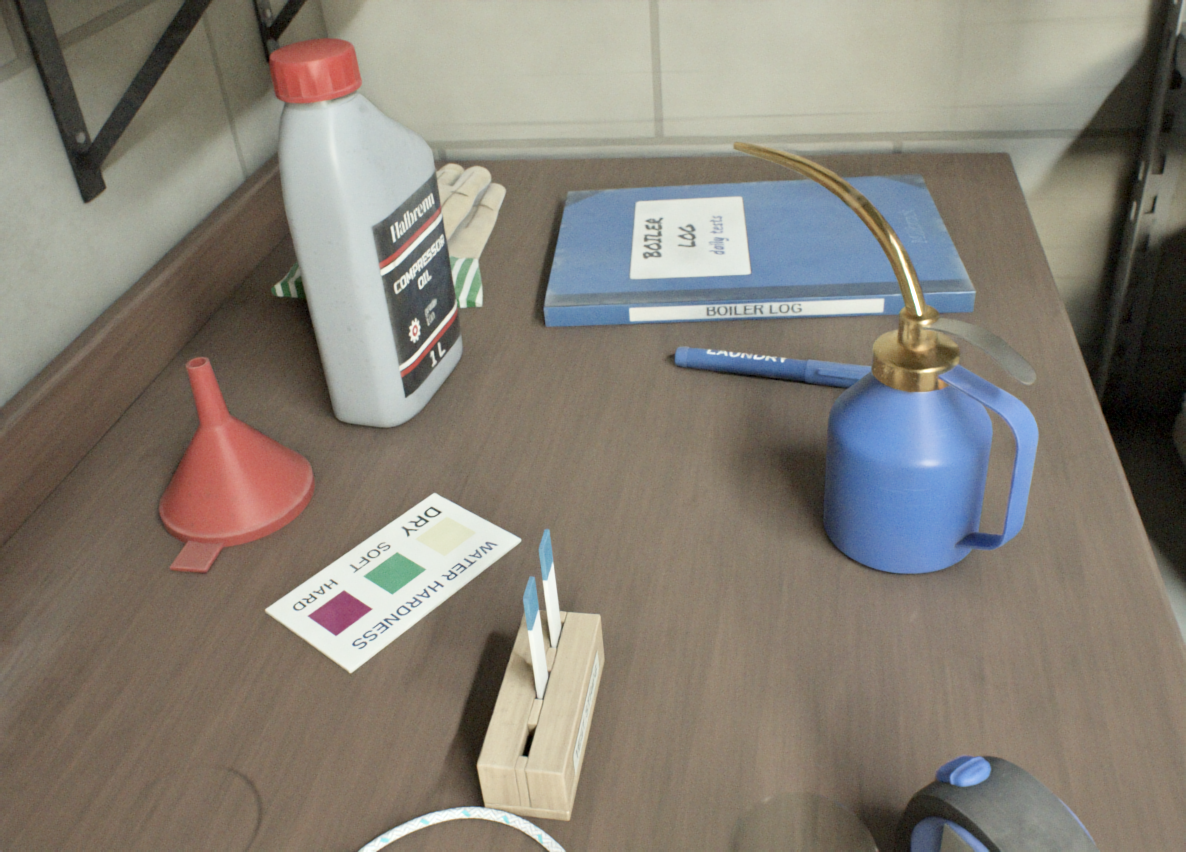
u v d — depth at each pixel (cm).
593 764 48.2
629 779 47.4
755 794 46.2
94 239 75.4
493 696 51.9
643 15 103.5
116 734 52.1
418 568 59.6
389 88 112.4
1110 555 55.9
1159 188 102.4
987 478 61.9
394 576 59.2
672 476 64.6
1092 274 108.8
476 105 111.6
